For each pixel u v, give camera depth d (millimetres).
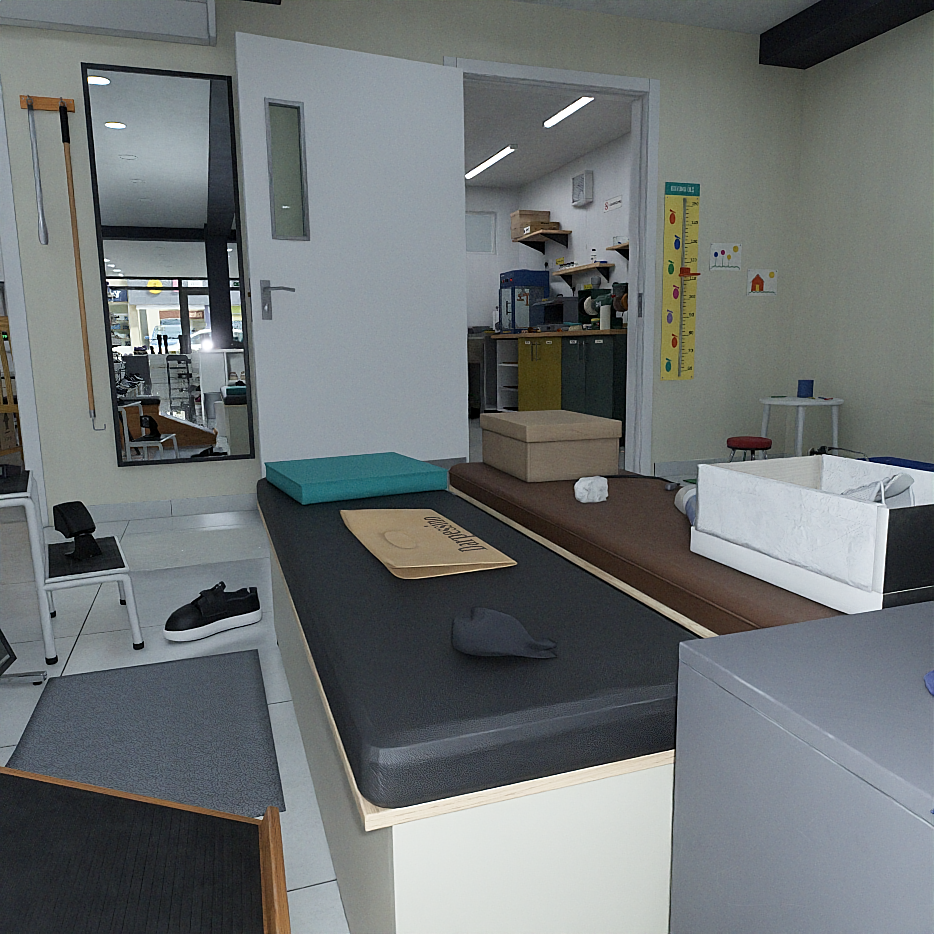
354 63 3330
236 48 3107
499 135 6039
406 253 3559
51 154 3149
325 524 1373
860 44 3895
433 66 3493
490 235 8164
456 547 1180
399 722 653
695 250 4191
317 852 1161
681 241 4155
